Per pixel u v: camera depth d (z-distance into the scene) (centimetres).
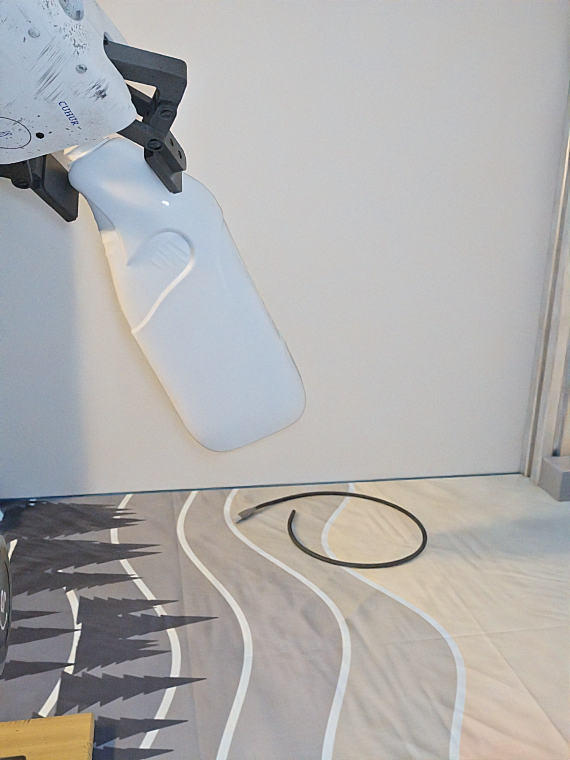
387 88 70.0
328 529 69.7
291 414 54.4
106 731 43.9
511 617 56.7
